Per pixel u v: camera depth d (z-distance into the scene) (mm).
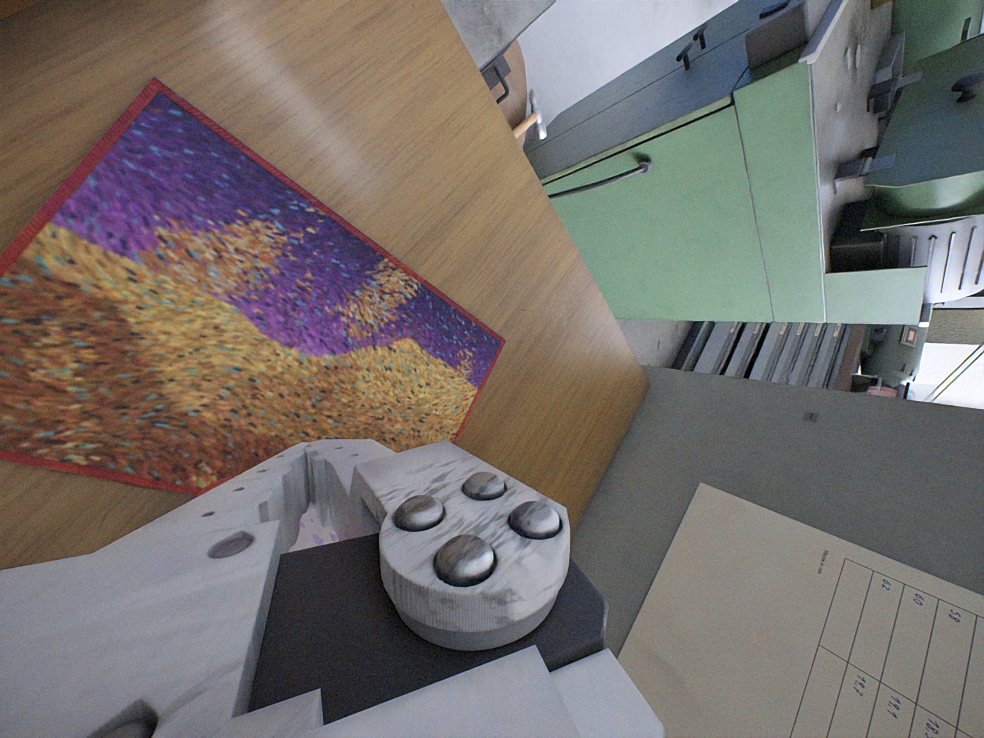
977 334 1688
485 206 230
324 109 167
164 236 138
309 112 164
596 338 323
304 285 170
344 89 171
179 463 149
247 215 153
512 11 405
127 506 142
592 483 349
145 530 55
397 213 195
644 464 350
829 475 260
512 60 602
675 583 272
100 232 127
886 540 222
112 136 126
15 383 120
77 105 122
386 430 205
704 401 355
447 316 221
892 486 236
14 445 121
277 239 161
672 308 945
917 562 210
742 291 779
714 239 719
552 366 291
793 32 471
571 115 1147
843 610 214
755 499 277
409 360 209
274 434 170
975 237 527
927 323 613
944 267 568
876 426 262
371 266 188
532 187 253
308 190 167
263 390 165
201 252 145
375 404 199
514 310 257
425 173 202
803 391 307
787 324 1967
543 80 1362
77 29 120
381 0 177
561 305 288
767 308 777
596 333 323
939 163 504
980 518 206
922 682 183
